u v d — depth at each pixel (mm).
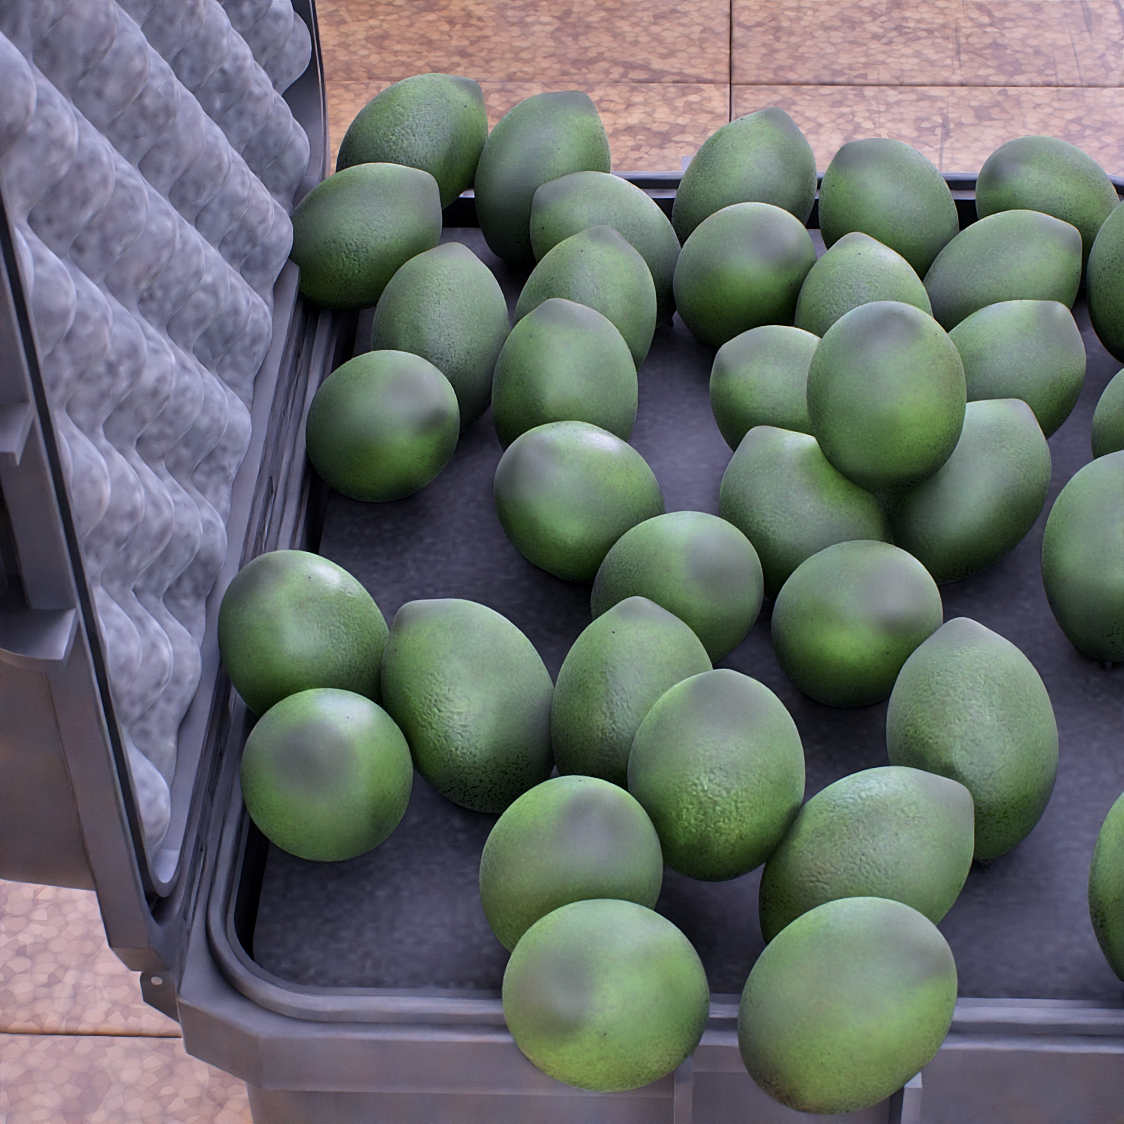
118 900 642
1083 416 881
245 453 805
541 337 814
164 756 712
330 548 835
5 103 549
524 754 722
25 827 645
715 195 913
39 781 634
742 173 910
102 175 623
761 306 871
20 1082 829
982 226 878
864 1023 611
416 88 931
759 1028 626
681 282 886
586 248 856
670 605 746
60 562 574
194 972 688
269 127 880
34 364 554
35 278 578
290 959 704
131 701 678
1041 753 705
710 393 832
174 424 725
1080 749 760
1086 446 868
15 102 551
